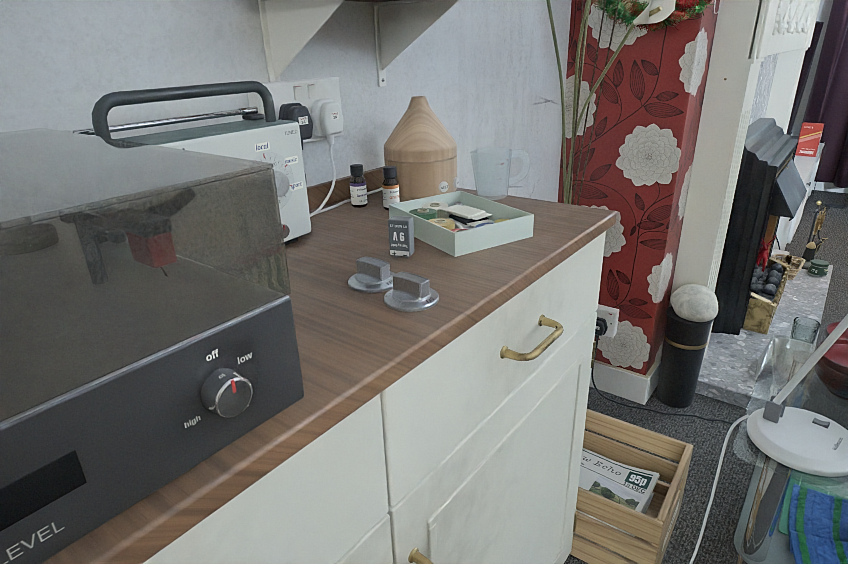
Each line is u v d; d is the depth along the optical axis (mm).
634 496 1227
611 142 1486
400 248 648
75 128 587
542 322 697
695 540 1225
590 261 805
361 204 865
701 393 1717
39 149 565
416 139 843
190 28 660
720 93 1426
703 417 1619
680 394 1638
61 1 552
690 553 1195
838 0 3400
